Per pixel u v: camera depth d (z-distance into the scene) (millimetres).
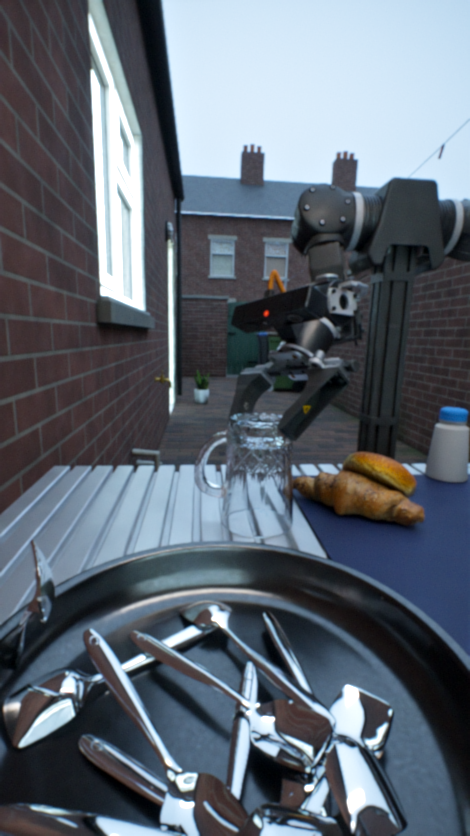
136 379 2221
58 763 201
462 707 217
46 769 198
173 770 182
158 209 3325
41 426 891
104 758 199
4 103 716
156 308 3213
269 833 154
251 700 227
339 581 312
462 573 375
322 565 321
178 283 5523
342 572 311
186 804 175
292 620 307
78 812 164
